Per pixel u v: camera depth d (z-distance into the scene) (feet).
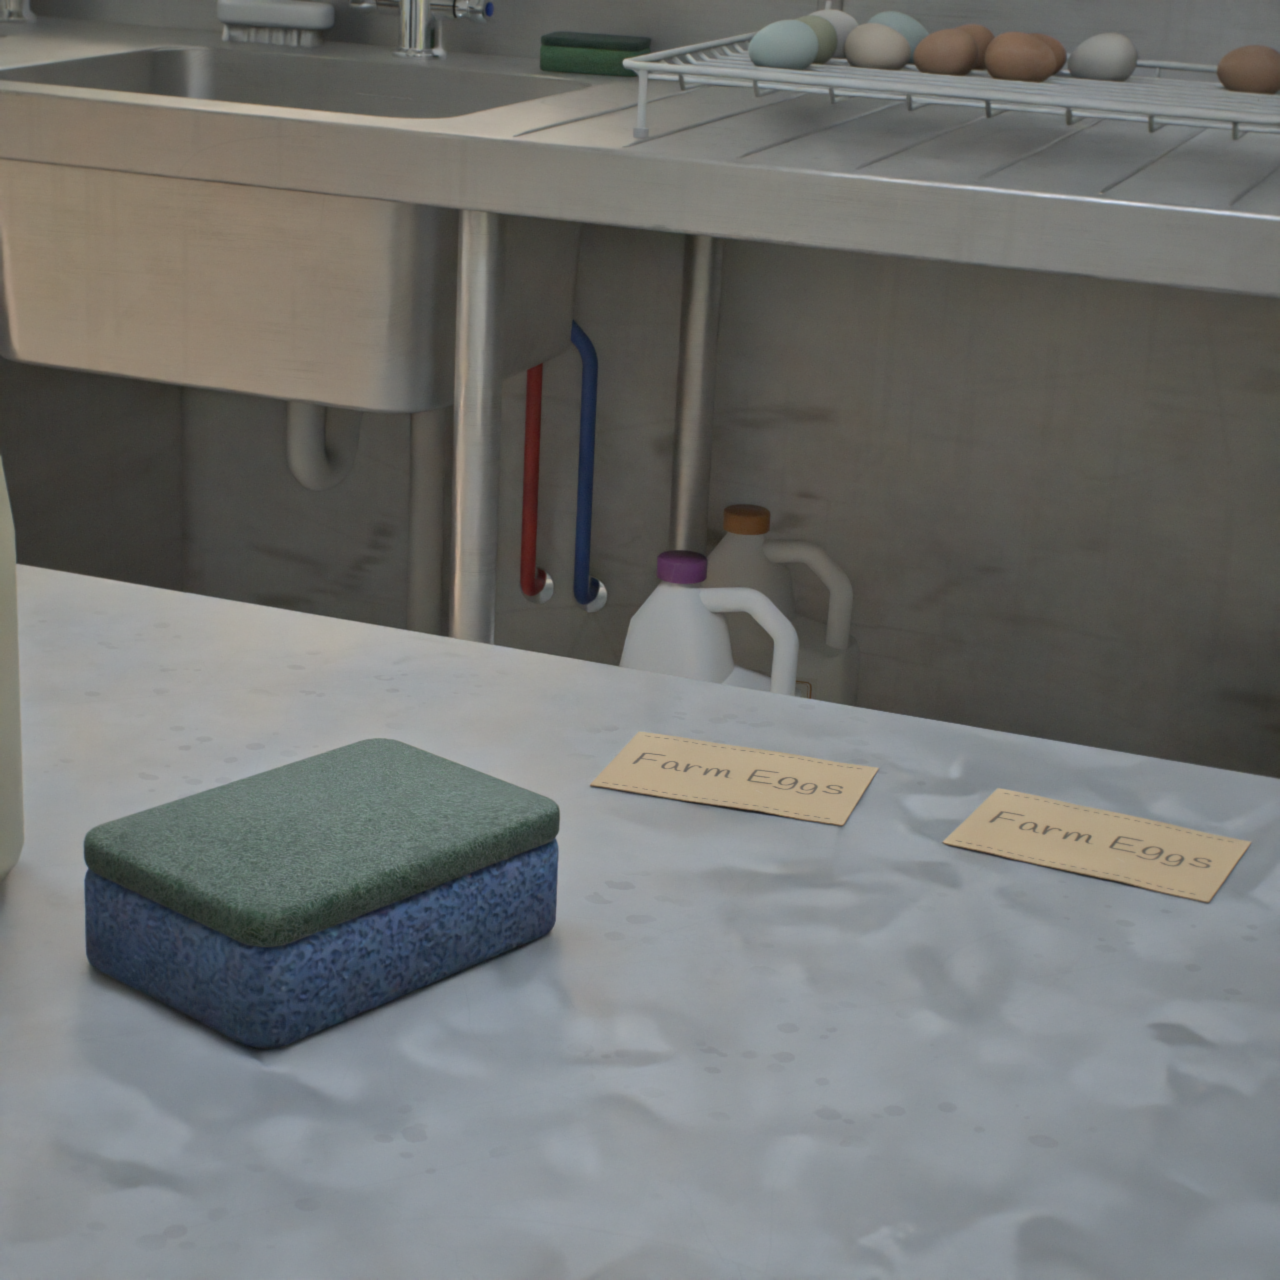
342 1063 1.768
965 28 7.045
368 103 8.004
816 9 7.877
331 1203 1.594
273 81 8.104
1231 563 7.952
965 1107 1.749
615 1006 1.869
